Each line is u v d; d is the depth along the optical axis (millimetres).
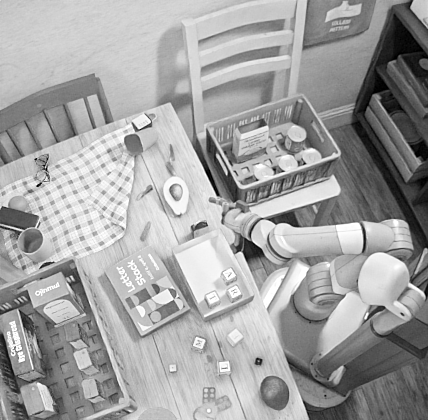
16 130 1631
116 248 1412
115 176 1458
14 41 1262
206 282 1338
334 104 1966
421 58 1547
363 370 1331
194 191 1403
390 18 1427
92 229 1438
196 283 1342
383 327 876
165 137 1458
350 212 2035
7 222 1413
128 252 1402
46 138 1721
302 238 999
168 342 1327
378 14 1450
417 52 1555
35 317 1403
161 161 1443
